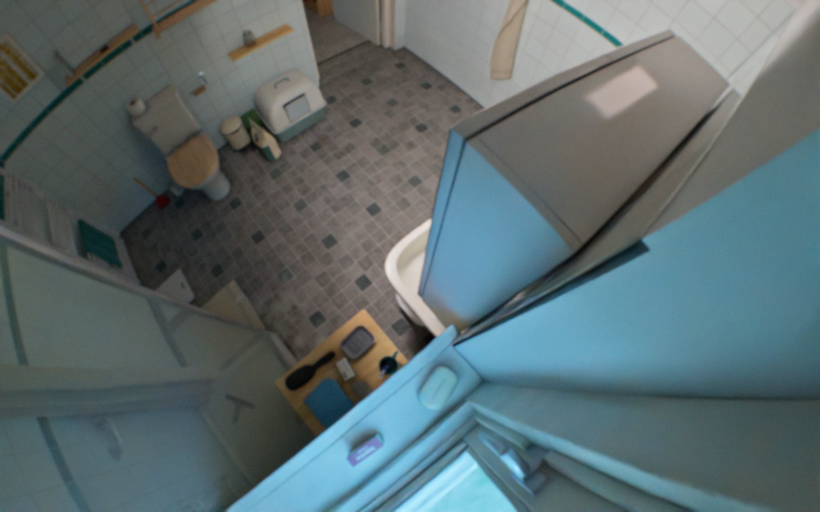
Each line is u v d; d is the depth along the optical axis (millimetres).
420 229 1352
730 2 730
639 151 273
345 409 1112
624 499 154
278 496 531
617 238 161
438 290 646
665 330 138
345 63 2610
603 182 257
